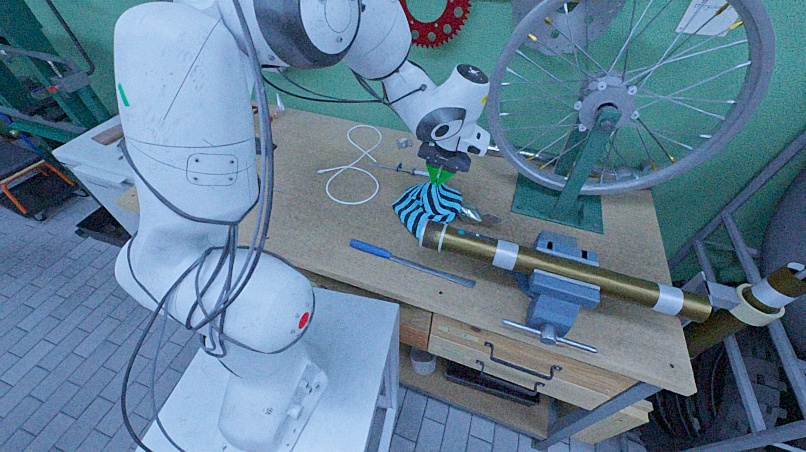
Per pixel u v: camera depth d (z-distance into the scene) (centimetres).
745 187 99.8
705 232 112.7
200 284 35.9
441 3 96.5
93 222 207.7
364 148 123.7
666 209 116.7
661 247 92.2
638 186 90.3
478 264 88.0
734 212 109.1
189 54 26.3
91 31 154.2
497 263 70.5
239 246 38.9
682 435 124.1
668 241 125.3
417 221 96.5
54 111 157.0
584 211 94.7
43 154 239.1
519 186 108.2
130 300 179.6
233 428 53.5
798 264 63.8
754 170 98.5
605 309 79.2
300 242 92.9
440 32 97.1
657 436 117.0
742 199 100.9
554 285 65.4
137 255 35.4
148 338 165.7
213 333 36.0
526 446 135.2
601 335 74.9
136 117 27.2
